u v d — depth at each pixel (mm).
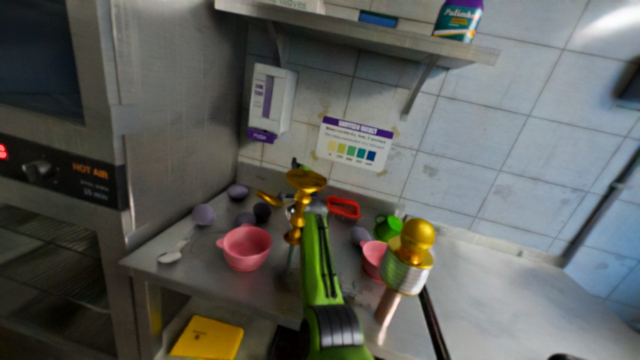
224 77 719
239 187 813
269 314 460
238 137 907
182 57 540
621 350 538
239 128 896
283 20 546
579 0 623
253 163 949
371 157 855
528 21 655
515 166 784
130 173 485
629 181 721
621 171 736
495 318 547
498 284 672
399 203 881
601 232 806
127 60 421
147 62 459
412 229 401
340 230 791
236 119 856
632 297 862
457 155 804
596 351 520
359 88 788
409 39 515
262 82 726
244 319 782
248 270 541
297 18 539
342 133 844
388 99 783
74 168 472
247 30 777
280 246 647
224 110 765
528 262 831
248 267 529
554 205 804
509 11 655
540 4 639
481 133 769
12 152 487
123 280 562
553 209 808
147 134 501
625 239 800
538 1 638
